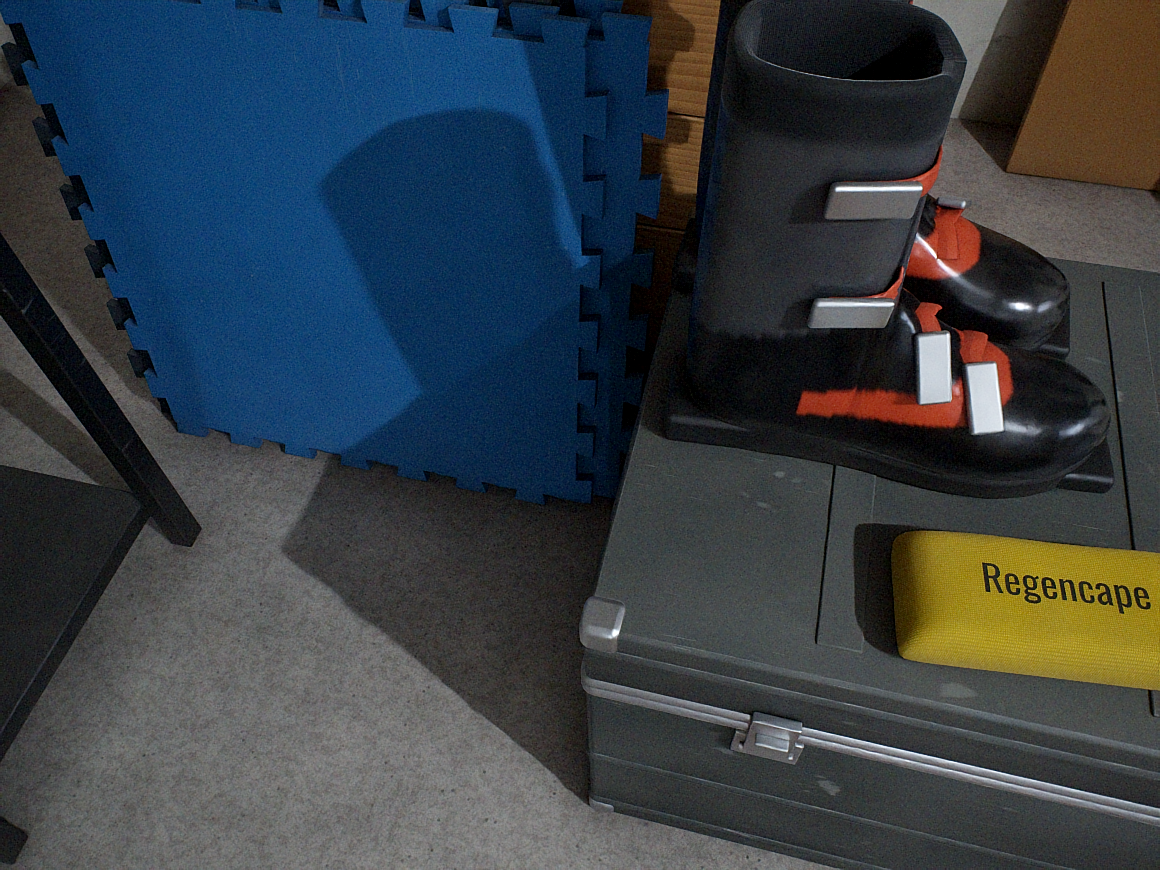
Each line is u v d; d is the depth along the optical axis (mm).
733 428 682
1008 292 700
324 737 1018
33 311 840
